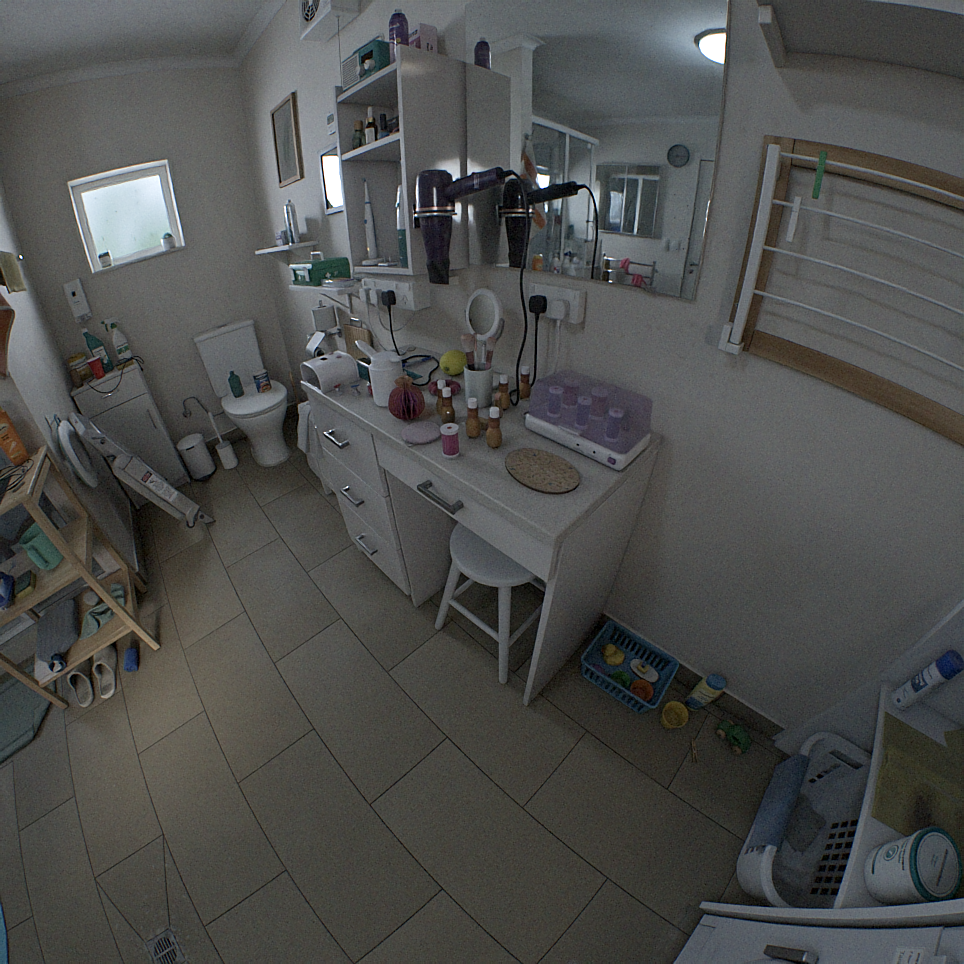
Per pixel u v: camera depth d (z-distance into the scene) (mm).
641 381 795
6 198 784
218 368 1953
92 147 976
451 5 544
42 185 893
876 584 560
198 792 797
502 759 960
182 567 1496
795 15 200
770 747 892
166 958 429
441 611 1240
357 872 699
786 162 384
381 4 630
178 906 532
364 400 959
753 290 503
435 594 1437
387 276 978
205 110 1261
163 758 852
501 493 654
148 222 1466
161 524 1720
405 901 651
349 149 820
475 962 536
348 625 1319
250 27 942
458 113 698
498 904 650
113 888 507
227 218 1689
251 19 890
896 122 242
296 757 932
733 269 546
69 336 1336
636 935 559
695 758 908
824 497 595
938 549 442
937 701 475
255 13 855
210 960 446
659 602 1050
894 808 365
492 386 899
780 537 700
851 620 624
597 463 724
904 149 255
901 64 186
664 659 1103
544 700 1103
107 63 763
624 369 811
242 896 599
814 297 469
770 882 468
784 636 774
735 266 541
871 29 159
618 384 841
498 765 947
